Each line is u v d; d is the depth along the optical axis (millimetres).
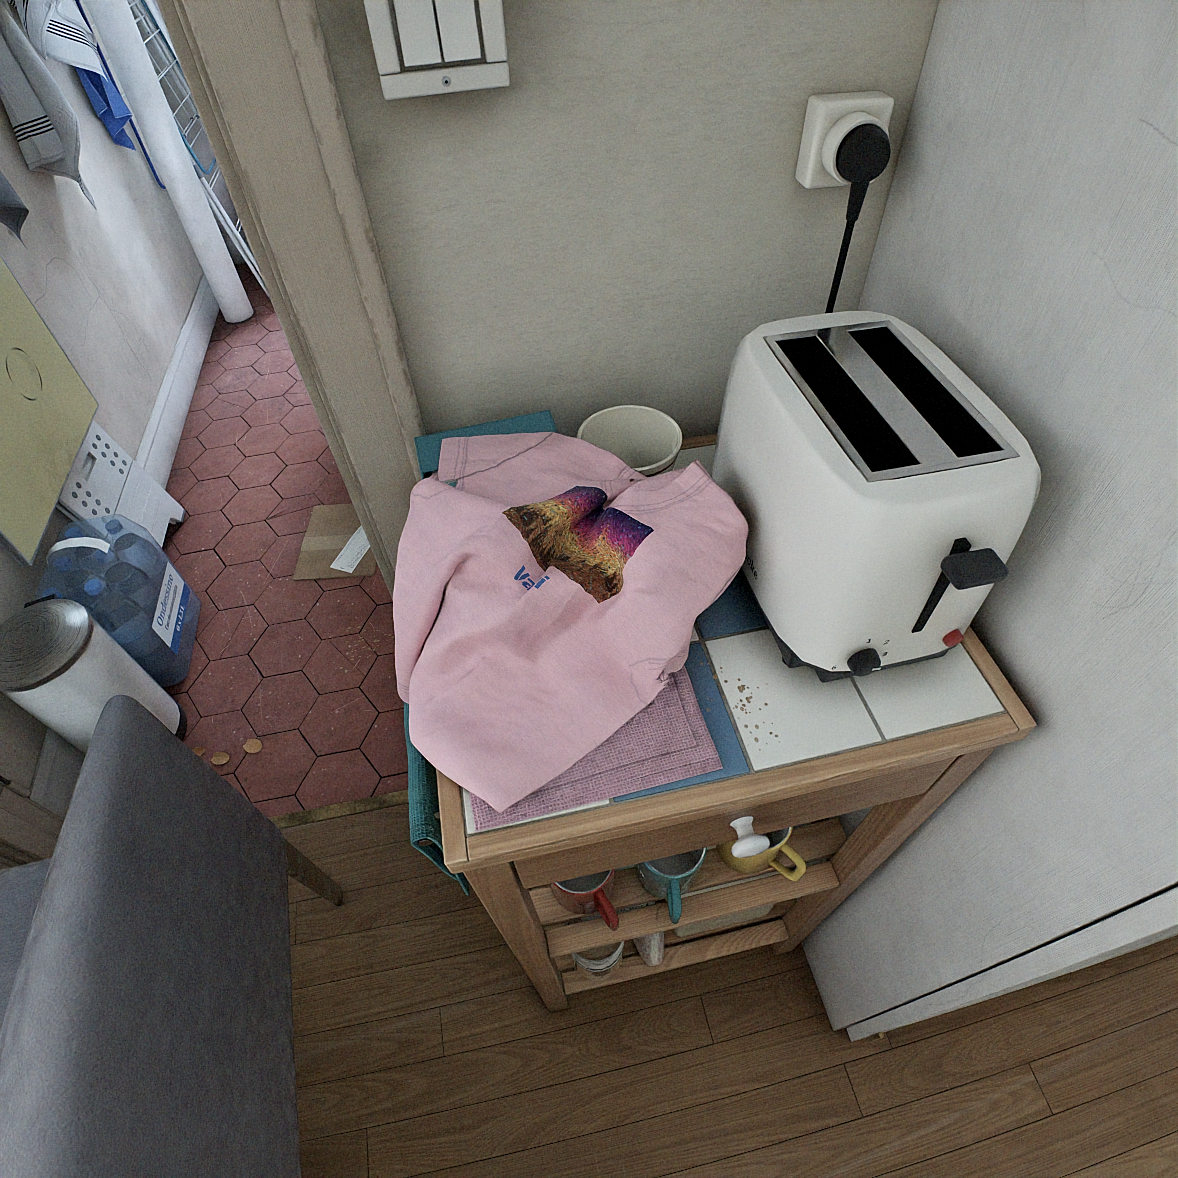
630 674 499
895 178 545
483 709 496
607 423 631
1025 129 409
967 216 476
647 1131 996
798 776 467
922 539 389
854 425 463
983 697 500
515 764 463
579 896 724
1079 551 438
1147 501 381
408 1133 1002
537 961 765
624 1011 1102
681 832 512
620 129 483
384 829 1313
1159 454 368
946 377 454
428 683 522
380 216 494
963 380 452
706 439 701
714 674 523
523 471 560
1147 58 323
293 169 444
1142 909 433
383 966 1157
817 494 410
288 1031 819
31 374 1339
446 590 504
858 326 497
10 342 1286
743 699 507
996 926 598
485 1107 1022
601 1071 1049
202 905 696
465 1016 1104
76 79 1818
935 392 457
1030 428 460
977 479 389
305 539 1813
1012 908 571
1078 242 391
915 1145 967
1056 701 482
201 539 1841
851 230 523
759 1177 954
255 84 403
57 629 1155
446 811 460
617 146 491
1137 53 327
